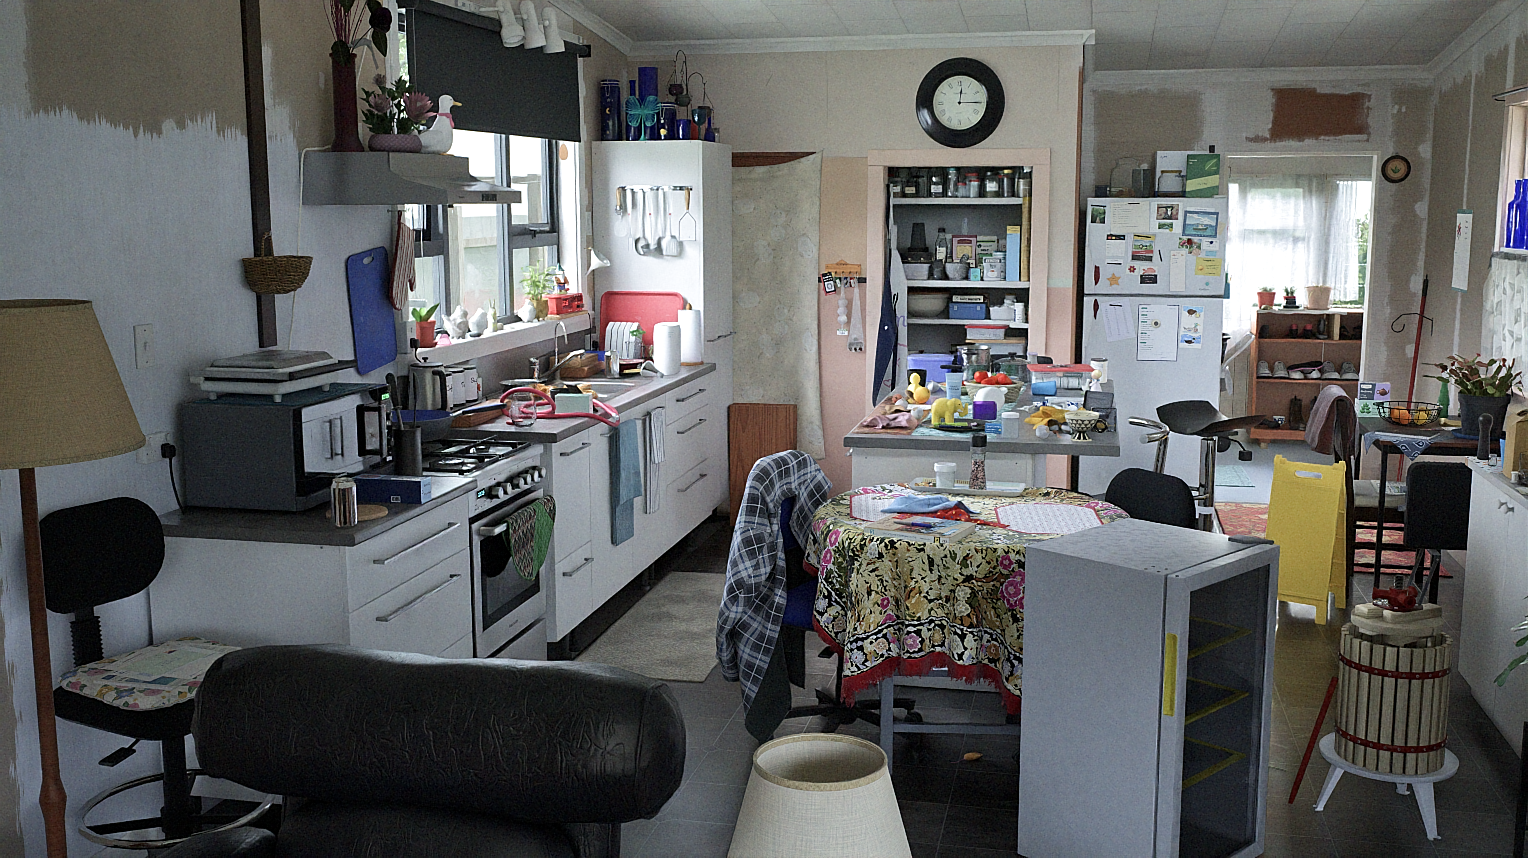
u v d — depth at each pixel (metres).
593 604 5.572
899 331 7.600
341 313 4.840
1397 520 6.269
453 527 4.254
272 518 3.872
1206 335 7.565
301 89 4.554
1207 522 6.405
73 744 3.613
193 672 3.368
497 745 2.487
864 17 6.961
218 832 2.660
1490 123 6.657
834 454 7.761
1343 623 5.990
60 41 3.490
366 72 4.955
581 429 5.305
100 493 3.683
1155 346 7.630
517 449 4.868
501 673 2.540
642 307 7.226
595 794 2.454
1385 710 3.980
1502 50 6.497
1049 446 4.964
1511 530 4.537
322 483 3.961
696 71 7.621
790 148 7.571
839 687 4.644
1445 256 7.425
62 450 2.463
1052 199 7.316
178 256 3.967
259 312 4.346
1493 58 6.641
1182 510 4.498
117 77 3.697
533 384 5.834
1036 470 5.480
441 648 4.281
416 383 4.322
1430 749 3.984
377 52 5.026
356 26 4.568
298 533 3.723
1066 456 7.490
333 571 3.724
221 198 4.154
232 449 3.904
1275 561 3.733
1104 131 8.188
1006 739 4.718
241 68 4.231
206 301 4.099
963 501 4.757
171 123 3.919
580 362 6.596
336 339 4.813
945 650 4.150
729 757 4.571
